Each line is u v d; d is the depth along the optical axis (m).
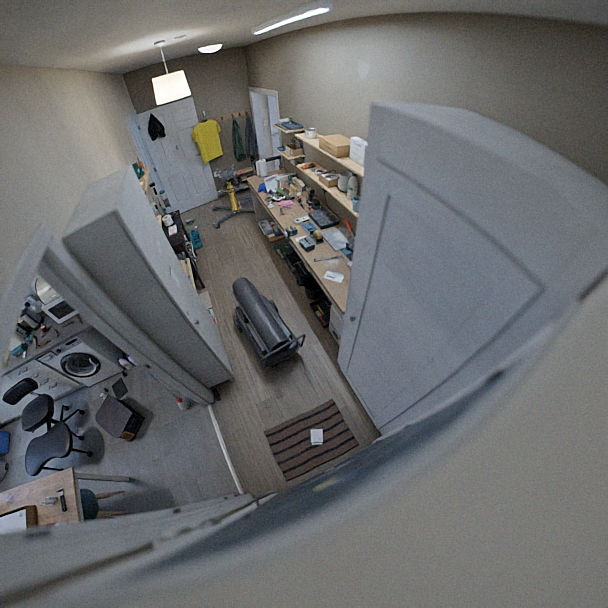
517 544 0.050
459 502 0.111
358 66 1.234
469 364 0.801
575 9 0.260
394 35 0.883
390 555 0.096
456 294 0.747
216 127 3.387
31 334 1.600
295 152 2.483
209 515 0.976
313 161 2.454
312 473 1.891
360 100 1.412
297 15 0.798
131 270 1.013
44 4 0.212
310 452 1.993
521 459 0.104
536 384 0.210
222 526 0.673
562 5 0.269
